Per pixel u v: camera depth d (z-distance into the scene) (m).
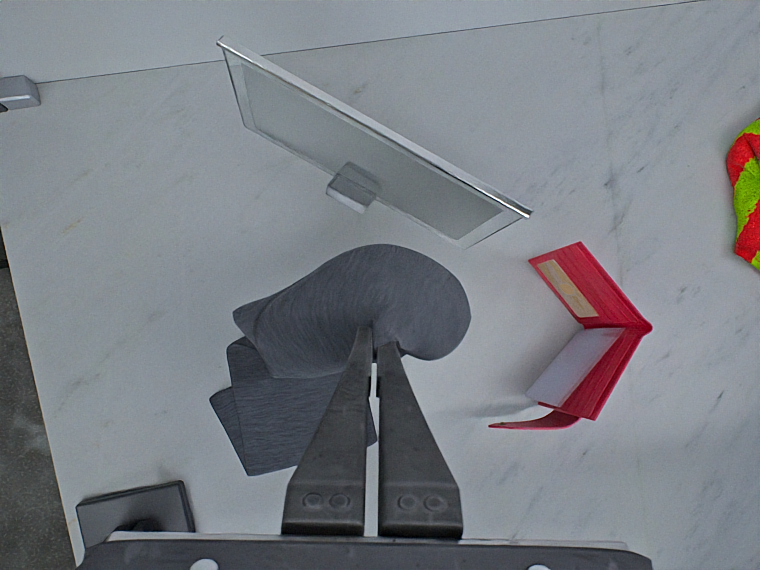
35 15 0.347
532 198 0.454
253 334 0.261
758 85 0.487
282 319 0.250
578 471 0.432
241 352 0.413
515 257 0.447
